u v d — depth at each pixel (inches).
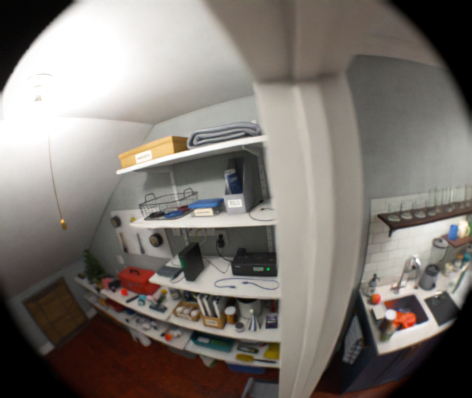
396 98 27.06
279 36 4.07
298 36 3.56
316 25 2.93
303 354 10.83
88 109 23.62
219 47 17.76
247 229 47.03
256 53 5.14
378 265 37.33
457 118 19.04
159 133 48.42
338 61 5.40
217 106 41.63
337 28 3.22
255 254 42.20
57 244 49.44
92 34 8.45
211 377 46.32
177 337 53.07
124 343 60.77
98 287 62.61
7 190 17.07
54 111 17.86
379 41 22.01
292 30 3.39
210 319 41.06
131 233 61.28
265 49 4.88
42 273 49.72
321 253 8.61
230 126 28.95
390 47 21.89
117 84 20.03
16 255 27.65
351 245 8.40
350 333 33.82
